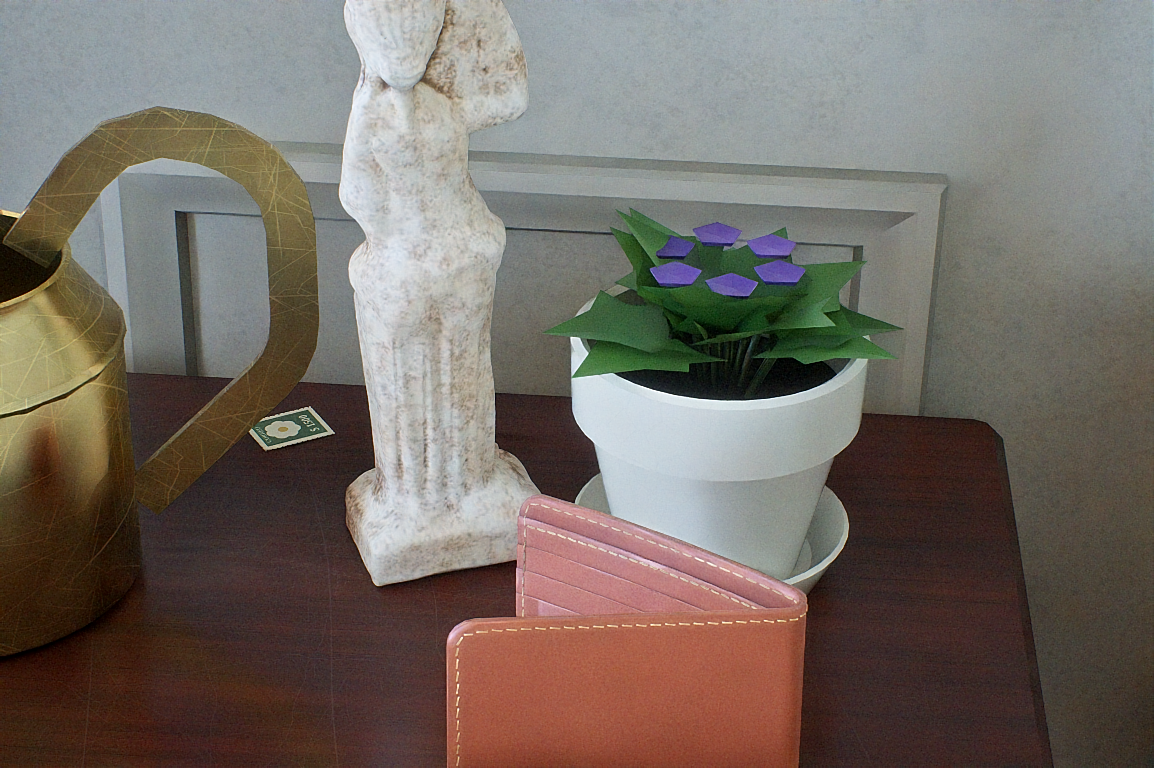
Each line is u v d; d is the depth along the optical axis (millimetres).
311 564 913
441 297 848
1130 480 1095
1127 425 1081
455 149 829
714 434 829
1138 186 1023
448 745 749
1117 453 1089
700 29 1004
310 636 870
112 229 1056
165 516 941
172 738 815
